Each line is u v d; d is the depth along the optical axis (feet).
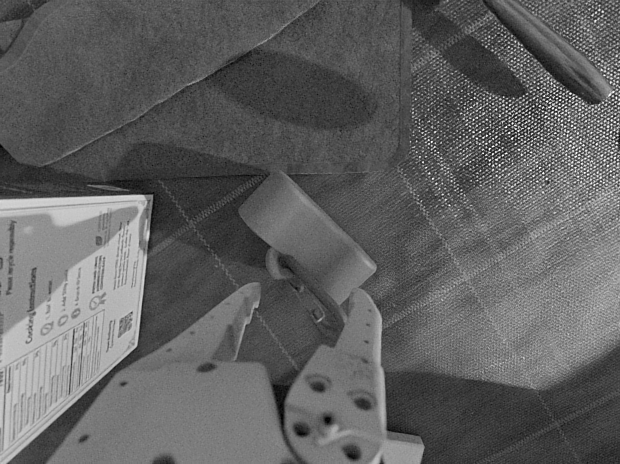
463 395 0.749
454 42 0.622
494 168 0.660
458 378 0.741
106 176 0.678
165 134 0.659
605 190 0.662
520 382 0.737
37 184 0.485
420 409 0.759
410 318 0.720
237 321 0.349
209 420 0.171
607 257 0.684
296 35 0.622
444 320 0.718
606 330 0.710
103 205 0.526
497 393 0.744
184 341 0.294
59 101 0.641
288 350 0.743
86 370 0.567
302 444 0.165
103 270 0.560
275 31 0.600
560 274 0.693
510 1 0.536
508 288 0.700
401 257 0.698
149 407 0.177
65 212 0.446
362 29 0.617
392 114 0.642
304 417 0.180
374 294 0.714
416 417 0.763
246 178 0.679
